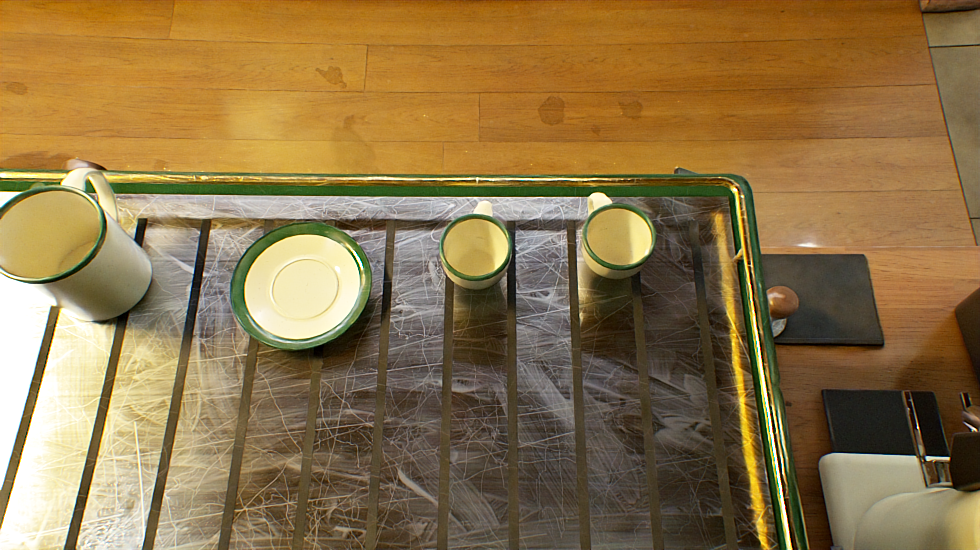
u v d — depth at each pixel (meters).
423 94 2.393
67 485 0.638
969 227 2.209
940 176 2.270
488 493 0.632
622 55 2.443
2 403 0.664
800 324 1.147
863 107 2.361
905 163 2.287
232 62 2.437
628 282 0.702
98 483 0.638
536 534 0.620
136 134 2.338
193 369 0.673
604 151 2.313
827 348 1.139
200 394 0.665
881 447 1.071
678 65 2.427
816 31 2.467
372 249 0.715
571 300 0.695
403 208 0.732
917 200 2.242
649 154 2.308
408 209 0.731
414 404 0.660
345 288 0.692
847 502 1.011
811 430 1.095
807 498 1.061
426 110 2.371
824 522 1.050
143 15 2.501
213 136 2.336
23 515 0.630
